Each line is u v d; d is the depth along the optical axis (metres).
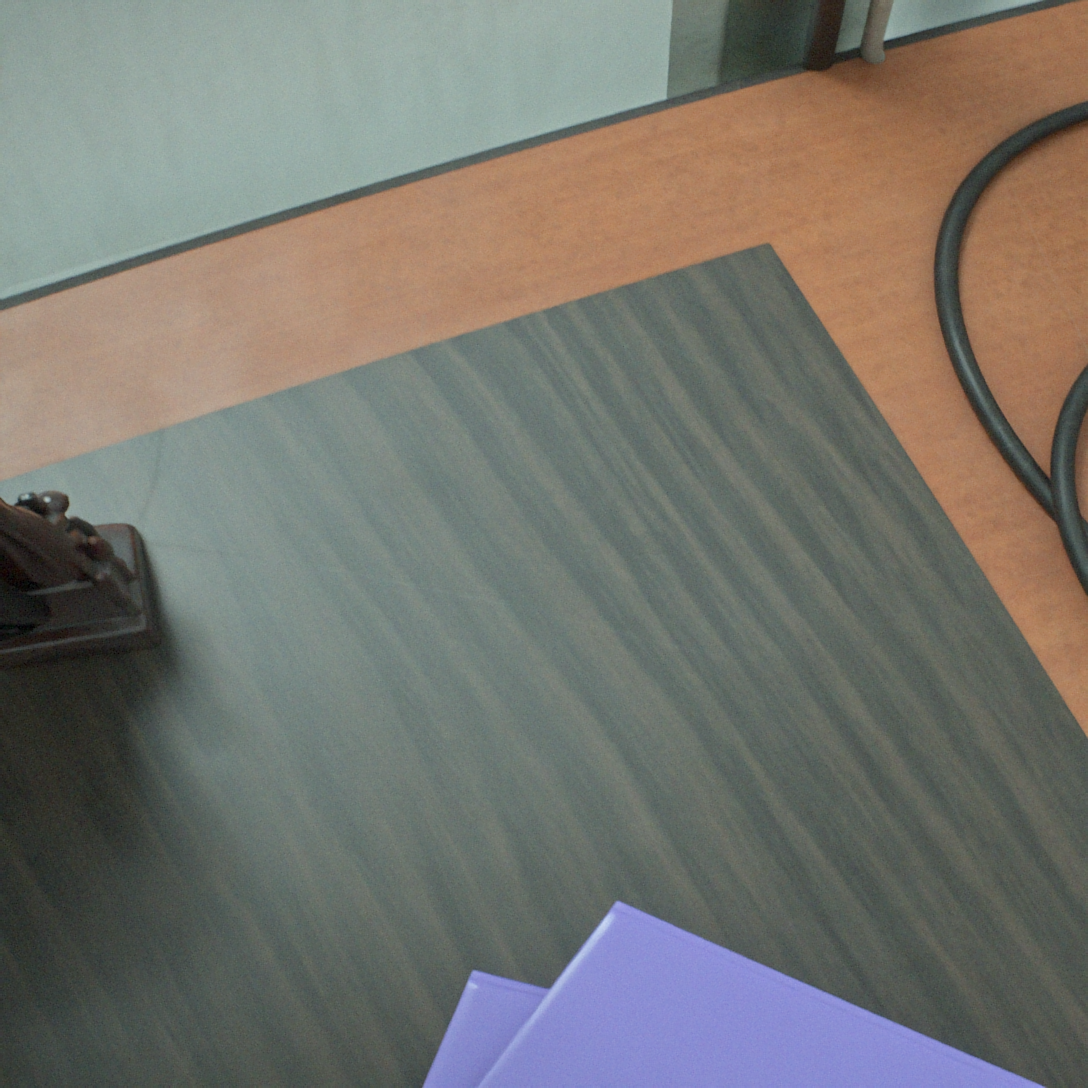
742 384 0.651
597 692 0.619
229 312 0.653
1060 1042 0.593
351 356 0.650
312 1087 0.580
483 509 0.635
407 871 0.601
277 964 0.591
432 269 0.661
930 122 0.685
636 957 0.577
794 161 0.678
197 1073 0.580
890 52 0.693
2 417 0.639
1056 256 0.671
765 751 0.616
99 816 0.601
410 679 0.618
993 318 0.663
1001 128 0.685
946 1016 0.594
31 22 0.556
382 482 0.637
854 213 0.673
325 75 0.644
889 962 0.598
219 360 0.648
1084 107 0.682
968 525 0.641
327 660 0.619
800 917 0.601
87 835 0.599
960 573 0.635
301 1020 0.586
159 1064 0.580
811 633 0.627
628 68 0.710
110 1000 0.585
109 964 0.588
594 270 0.663
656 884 0.602
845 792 0.613
